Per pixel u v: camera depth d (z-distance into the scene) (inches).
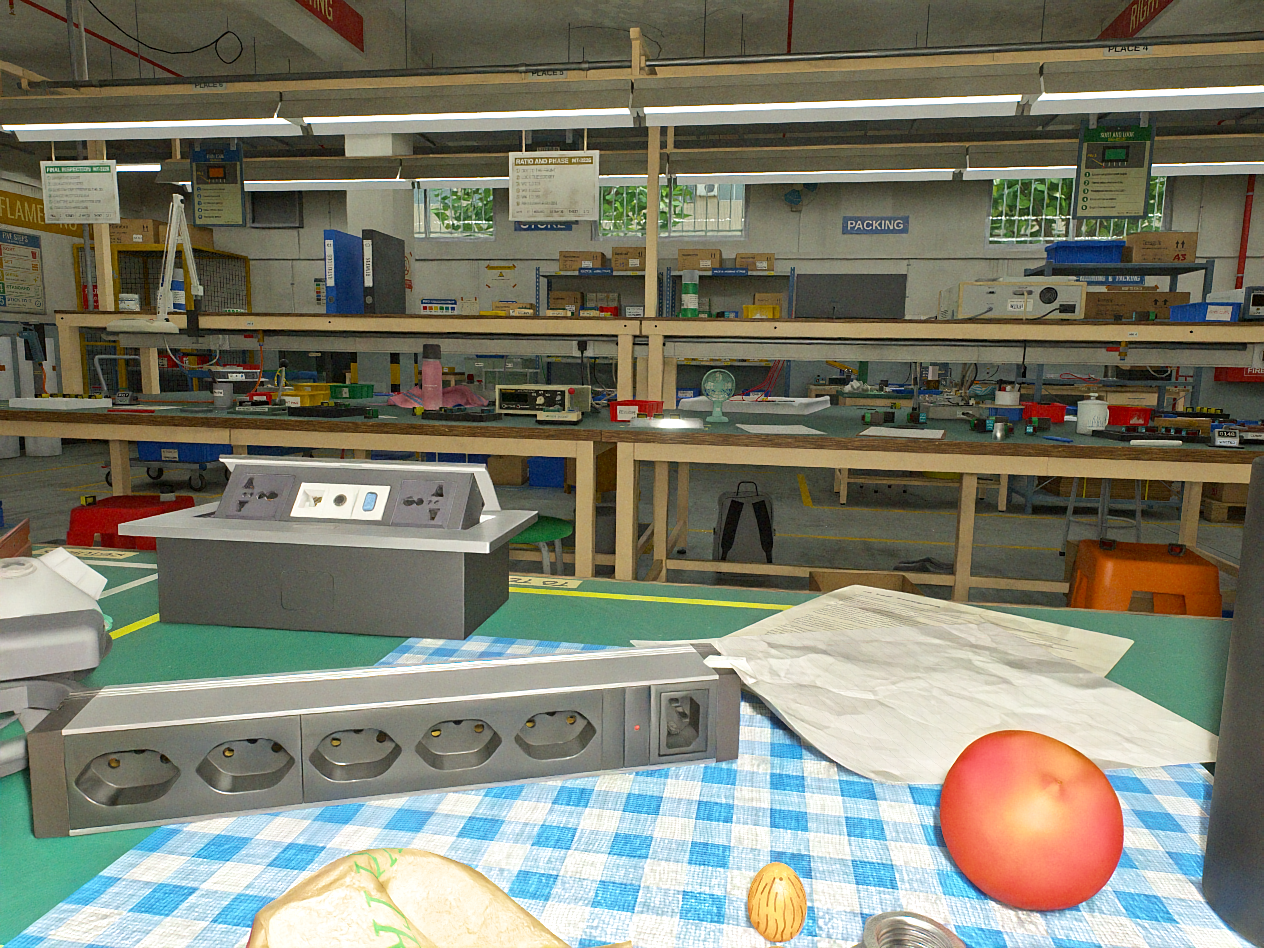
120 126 116.71
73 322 128.85
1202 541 180.48
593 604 25.49
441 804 13.79
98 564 29.15
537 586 27.39
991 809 10.30
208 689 14.07
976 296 109.98
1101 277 297.91
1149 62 91.33
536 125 109.26
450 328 118.90
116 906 11.15
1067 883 9.99
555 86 102.24
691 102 98.60
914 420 107.46
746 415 120.01
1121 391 299.32
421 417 100.32
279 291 351.54
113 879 11.72
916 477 217.07
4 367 276.80
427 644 21.45
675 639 22.41
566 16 232.12
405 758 13.87
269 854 12.34
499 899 8.69
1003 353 114.61
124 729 12.74
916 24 233.39
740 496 138.74
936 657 21.21
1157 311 200.36
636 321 114.33
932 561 145.80
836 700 18.25
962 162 127.49
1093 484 207.60
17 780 14.51
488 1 223.49
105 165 121.69
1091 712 17.92
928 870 12.25
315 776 13.53
